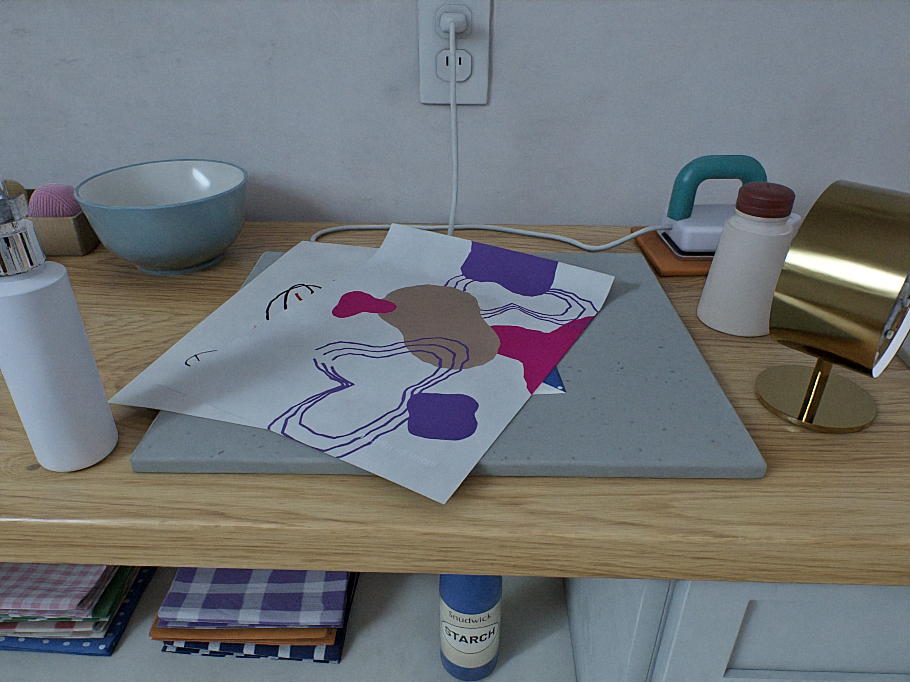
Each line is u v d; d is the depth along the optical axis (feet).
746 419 1.395
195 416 1.340
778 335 1.313
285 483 1.228
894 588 1.282
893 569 1.138
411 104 2.250
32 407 1.166
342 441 1.265
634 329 1.646
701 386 1.431
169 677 2.212
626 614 1.546
